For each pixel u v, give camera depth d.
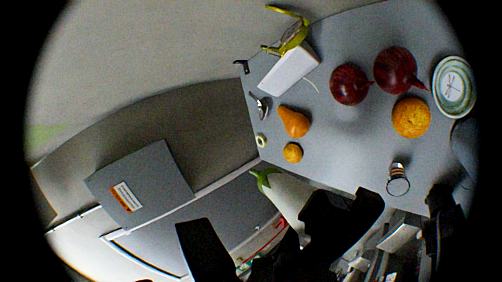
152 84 0.266
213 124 0.579
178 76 0.310
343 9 0.092
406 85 0.057
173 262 0.436
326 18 0.127
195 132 0.526
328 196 0.053
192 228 0.052
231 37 0.194
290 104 0.308
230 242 0.757
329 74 0.189
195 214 0.559
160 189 0.364
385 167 0.142
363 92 0.118
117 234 0.226
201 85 0.507
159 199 0.360
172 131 0.456
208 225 0.060
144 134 0.373
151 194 0.338
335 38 0.140
